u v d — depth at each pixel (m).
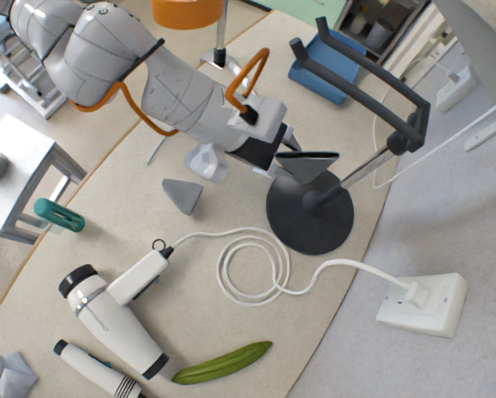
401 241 0.390
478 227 0.231
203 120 0.247
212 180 0.262
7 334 0.333
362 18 1.759
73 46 0.165
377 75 0.220
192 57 1.640
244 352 0.377
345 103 0.621
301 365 0.404
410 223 0.393
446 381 0.154
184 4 0.134
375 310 0.342
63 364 0.341
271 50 0.652
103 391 0.339
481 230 0.223
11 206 0.548
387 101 0.656
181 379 0.346
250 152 0.295
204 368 0.356
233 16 1.876
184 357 0.385
